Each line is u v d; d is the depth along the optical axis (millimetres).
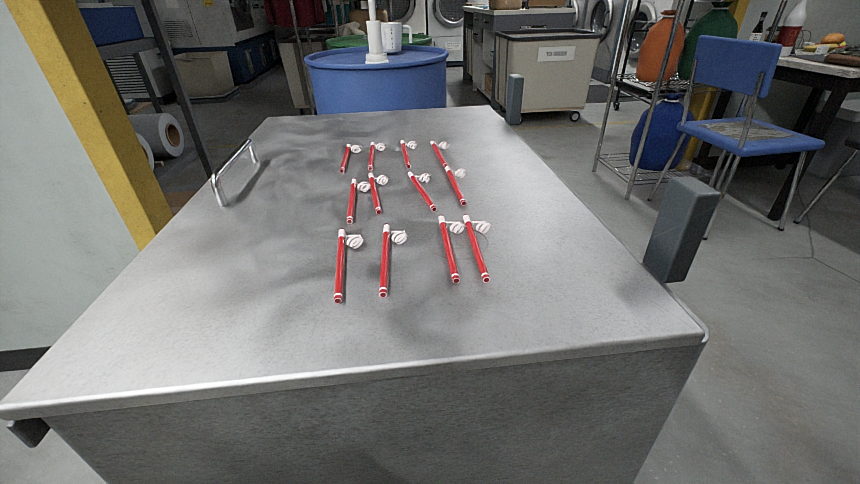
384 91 1117
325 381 287
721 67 1678
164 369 290
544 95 3387
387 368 288
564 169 2659
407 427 340
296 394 299
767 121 2452
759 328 1389
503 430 360
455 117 854
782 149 1672
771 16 2109
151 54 4447
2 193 993
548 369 318
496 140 715
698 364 1264
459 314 331
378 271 386
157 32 1295
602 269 379
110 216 1059
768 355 1288
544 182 554
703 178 2478
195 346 308
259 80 5724
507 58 3312
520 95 819
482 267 374
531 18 3613
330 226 464
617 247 411
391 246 423
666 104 2176
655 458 1016
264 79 5894
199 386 277
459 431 353
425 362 290
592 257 397
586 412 359
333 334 315
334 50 1384
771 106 2398
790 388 1181
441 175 585
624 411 366
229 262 405
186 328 325
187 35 4941
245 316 336
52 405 269
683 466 997
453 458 377
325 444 340
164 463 328
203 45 5020
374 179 578
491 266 388
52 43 828
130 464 324
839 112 2274
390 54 1351
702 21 1963
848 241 1839
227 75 4817
